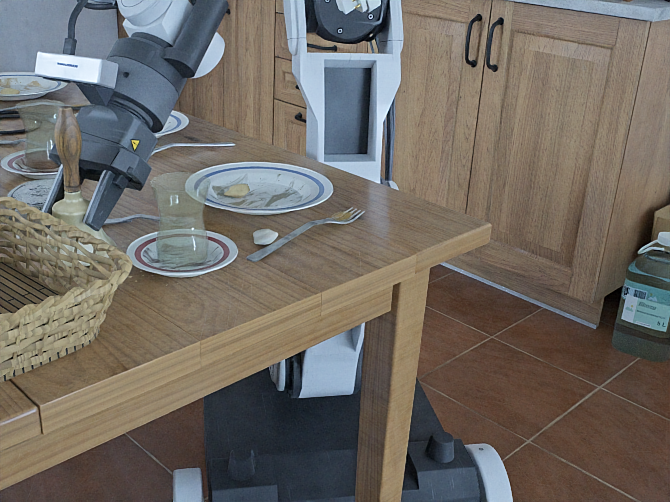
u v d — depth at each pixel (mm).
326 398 1632
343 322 956
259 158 1202
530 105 2203
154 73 865
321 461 1417
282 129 2965
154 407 782
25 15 3312
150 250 856
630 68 1977
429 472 1375
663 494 1671
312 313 810
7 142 1195
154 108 866
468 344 2196
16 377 645
